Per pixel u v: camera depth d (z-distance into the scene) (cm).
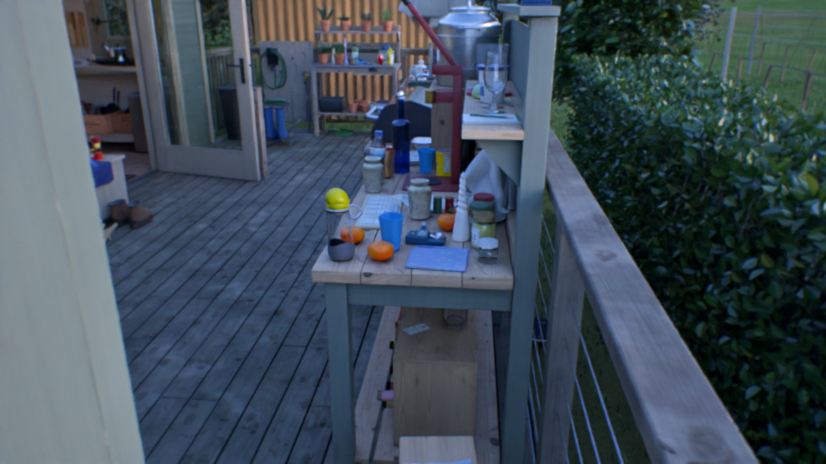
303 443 230.0
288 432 235.9
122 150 681.0
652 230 259.8
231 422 241.6
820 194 137.7
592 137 369.6
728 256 183.3
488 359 243.4
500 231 193.8
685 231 223.2
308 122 785.6
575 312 150.5
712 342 202.7
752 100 313.9
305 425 239.8
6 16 36.6
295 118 789.9
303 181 567.6
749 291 163.1
